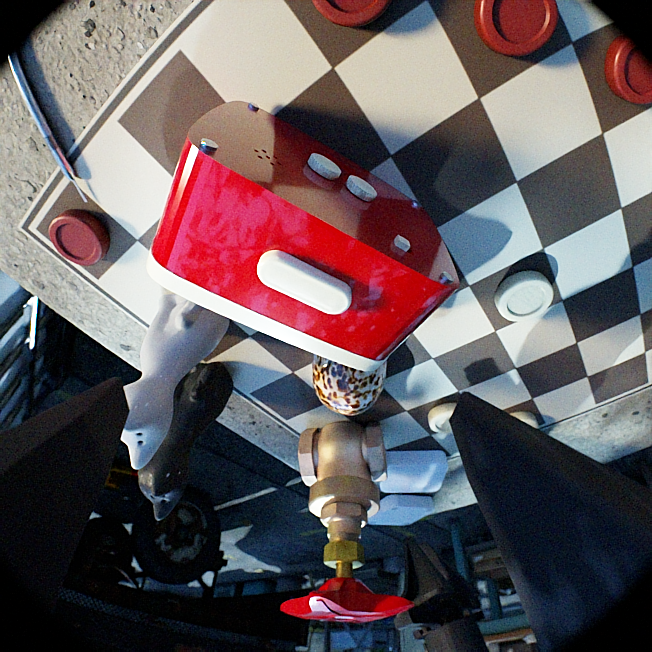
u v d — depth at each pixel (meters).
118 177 0.189
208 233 0.116
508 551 0.063
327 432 0.319
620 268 0.216
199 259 0.123
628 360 0.272
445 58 0.149
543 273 0.221
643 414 0.323
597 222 0.196
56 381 1.328
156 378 0.189
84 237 0.204
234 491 2.181
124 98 0.162
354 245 0.117
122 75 0.156
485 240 0.208
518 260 0.216
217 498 2.270
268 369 0.289
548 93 0.155
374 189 0.152
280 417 0.333
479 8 0.128
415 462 0.355
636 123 0.158
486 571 2.283
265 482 2.074
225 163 0.104
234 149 0.114
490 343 0.263
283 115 0.168
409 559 0.379
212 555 2.010
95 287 0.240
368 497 0.273
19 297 0.752
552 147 0.171
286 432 0.351
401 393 0.304
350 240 0.116
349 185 0.145
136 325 0.263
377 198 0.159
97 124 0.170
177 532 1.944
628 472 1.977
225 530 2.695
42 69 0.150
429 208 0.197
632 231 0.198
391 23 0.141
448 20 0.139
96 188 0.193
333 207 0.124
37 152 0.179
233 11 0.139
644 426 0.337
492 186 0.187
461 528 2.531
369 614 0.219
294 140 0.155
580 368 0.279
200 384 0.261
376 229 0.131
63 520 0.051
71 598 1.271
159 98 0.163
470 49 0.146
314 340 0.145
